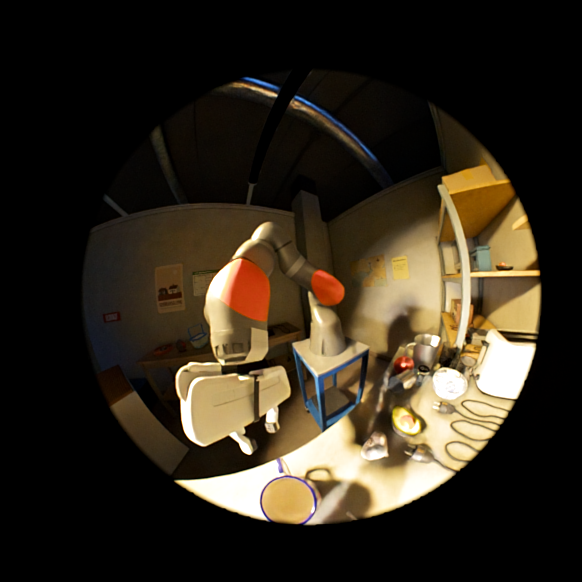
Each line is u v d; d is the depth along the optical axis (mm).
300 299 1765
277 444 444
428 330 906
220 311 138
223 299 145
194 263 919
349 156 963
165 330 684
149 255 523
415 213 818
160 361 399
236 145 556
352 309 1922
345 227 1761
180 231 749
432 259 807
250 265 199
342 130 390
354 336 1932
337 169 1267
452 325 463
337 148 836
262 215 1367
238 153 693
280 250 460
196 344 726
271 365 1274
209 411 53
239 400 92
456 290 621
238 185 1309
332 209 2572
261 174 1223
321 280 512
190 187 842
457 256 446
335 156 992
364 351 561
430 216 686
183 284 850
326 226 2085
